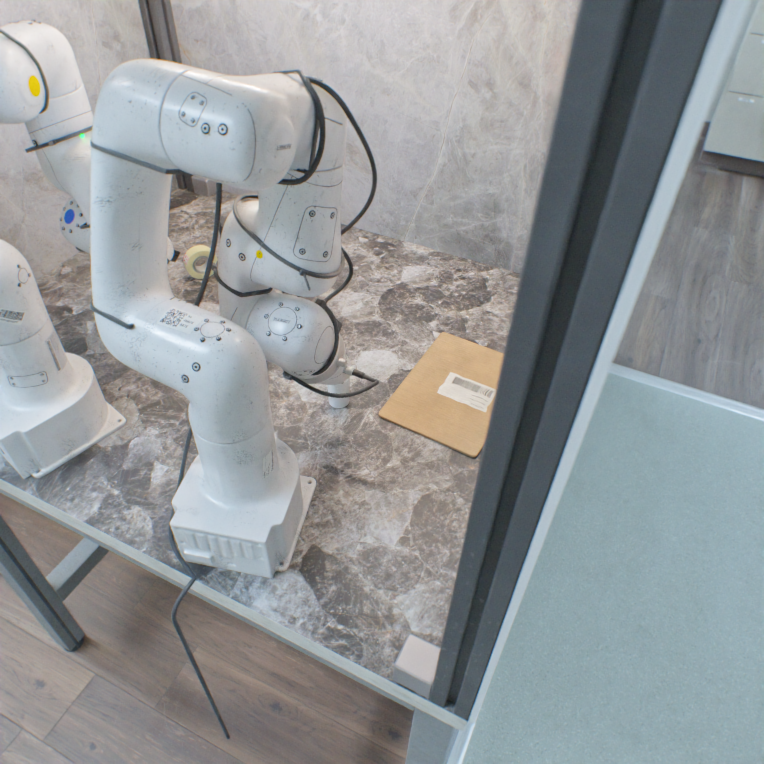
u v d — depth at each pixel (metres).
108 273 0.556
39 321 0.707
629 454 1.891
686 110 0.194
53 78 0.708
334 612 0.660
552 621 1.509
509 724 1.342
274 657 1.433
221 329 0.550
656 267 2.631
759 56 2.900
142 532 0.724
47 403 0.760
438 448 0.825
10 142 0.954
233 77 0.473
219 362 0.538
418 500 0.765
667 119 0.197
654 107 0.197
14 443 0.738
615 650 1.462
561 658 1.446
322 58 1.033
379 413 0.862
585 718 1.354
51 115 0.734
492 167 1.020
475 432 0.841
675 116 0.196
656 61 0.189
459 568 0.422
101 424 0.825
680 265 2.646
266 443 0.631
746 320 2.383
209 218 1.235
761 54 2.893
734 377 2.151
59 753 1.284
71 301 1.033
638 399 2.061
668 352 2.238
